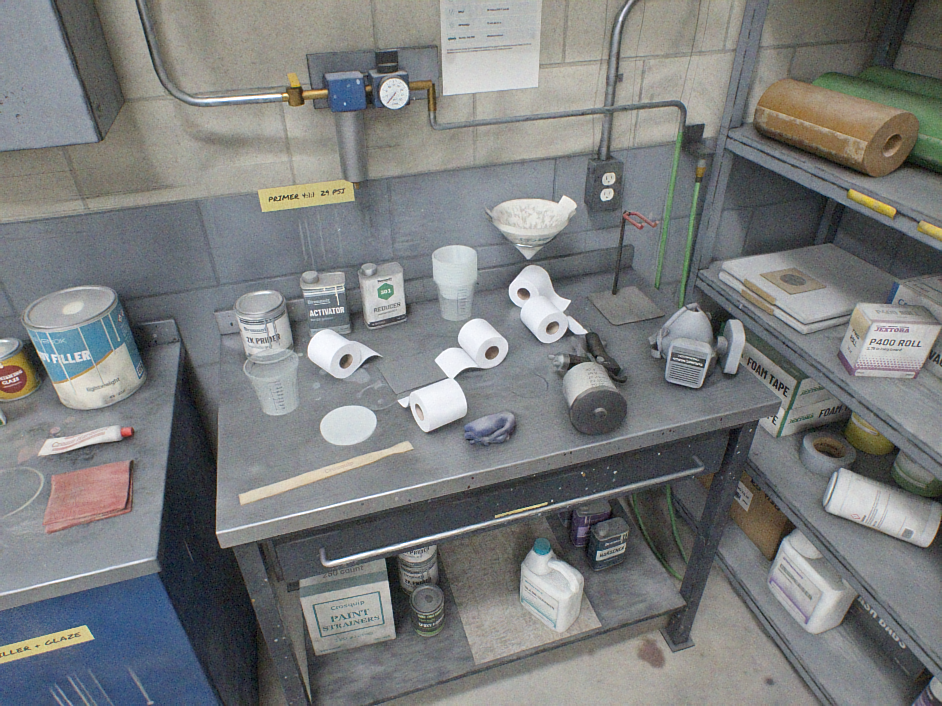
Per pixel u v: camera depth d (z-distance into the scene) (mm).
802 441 1726
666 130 1550
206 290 1429
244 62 1206
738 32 1466
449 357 1354
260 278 1451
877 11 1542
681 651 1764
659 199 1655
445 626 1622
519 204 1513
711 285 1698
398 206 1454
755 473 1660
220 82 1212
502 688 1689
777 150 1390
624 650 1769
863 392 1296
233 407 1260
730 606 1874
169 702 1205
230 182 1317
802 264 1659
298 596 1926
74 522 1020
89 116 940
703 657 1749
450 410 1165
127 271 1355
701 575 1600
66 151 1200
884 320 1268
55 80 904
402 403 1259
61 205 1248
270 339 1350
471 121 1321
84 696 1126
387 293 1450
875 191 1181
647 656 1754
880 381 1325
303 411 1246
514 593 1696
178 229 1338
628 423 1201
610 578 1729
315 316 1430
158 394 1298
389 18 1237
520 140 1454
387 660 1551
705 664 1733
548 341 1422
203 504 1442
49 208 1244
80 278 1334
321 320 1439
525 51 1346
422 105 1346
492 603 1672
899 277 1657
